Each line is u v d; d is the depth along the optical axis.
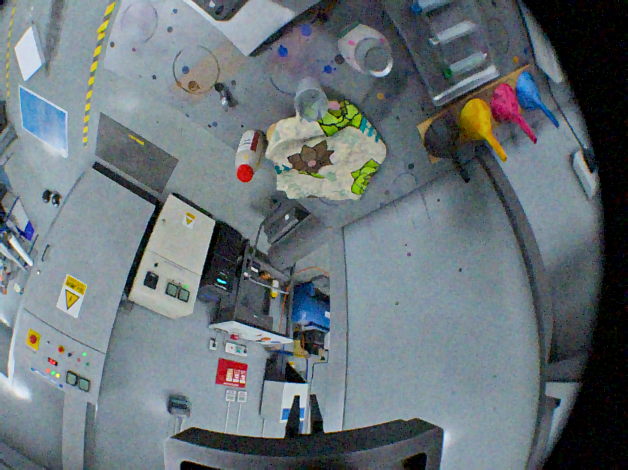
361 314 0.448
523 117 0.142
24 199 2.178
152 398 1.580
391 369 0.337
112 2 0.508
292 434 0.070
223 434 0.066
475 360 0.207
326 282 2.945
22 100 0.792
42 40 0.460
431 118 0.270
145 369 1.646
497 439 0.093
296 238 1.433
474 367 0.203
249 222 2.097
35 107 0.925
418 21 0.149
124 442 1.215
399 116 0.297
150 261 1.497
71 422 0.898
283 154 0.353
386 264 0.443
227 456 0.050
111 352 1.487
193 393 1.860
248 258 2.338
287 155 0.356
